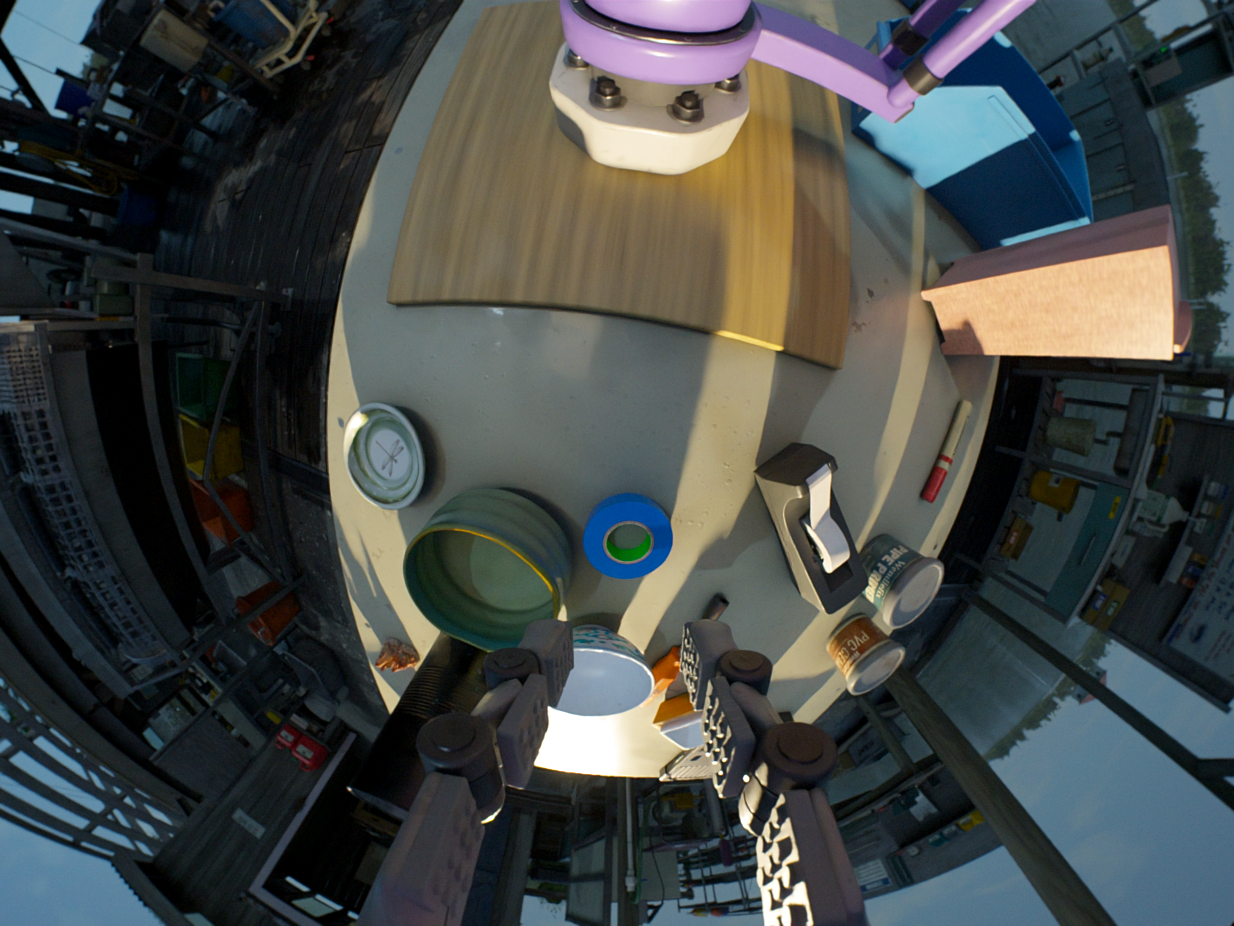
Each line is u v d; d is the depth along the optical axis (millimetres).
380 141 804
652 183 169
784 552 234
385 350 221
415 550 184
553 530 215
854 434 215
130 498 410
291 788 1148
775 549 245
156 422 491
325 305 1019
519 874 1214
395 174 179
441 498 250
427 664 218
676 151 137
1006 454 950
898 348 191
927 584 170
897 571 186
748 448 225
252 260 948
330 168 829
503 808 1873
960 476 213
